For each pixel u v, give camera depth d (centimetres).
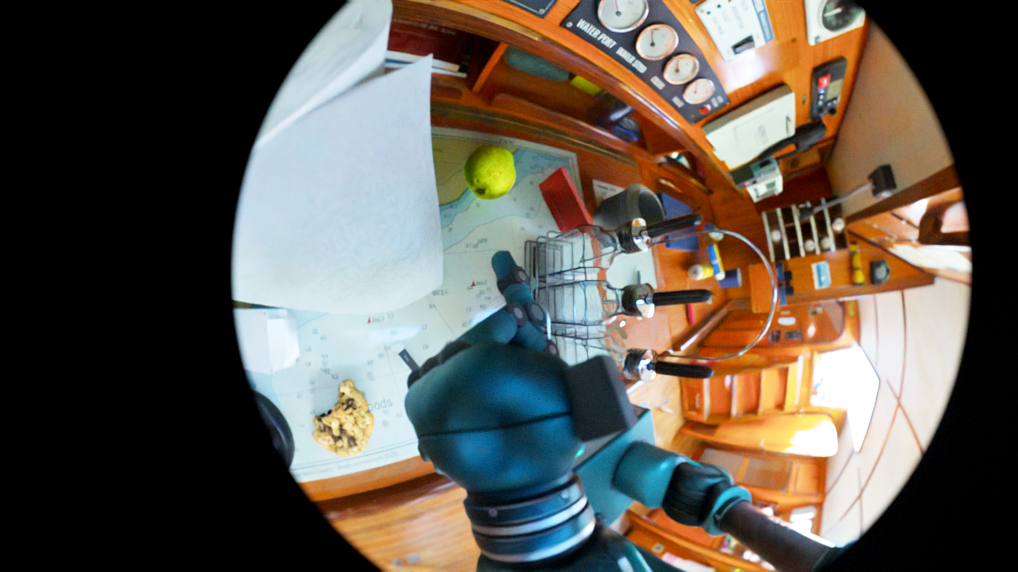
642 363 17.7
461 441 5.6
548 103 36.7
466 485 5.3
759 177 53.7
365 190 5.5
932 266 22.2
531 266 31.2
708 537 106.0
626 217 33.9
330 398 10.3
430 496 13.0
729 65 19.9
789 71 19.0
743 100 27.1
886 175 18.1
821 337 163.6
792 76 19.8
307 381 8.7
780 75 20.2
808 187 65.6
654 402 185.4
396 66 15.9
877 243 45.5
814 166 55.8
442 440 5.4
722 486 26.0
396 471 12.8
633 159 54.5
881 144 17.7
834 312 173.1
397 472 12.8
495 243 27.7
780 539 10.2
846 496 56.4
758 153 41.3
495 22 10.6
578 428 7.2
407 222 9.9
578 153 40.7
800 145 37.0
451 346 7.9
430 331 20.5
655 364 17.6
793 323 227.8
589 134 42.8
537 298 27.3
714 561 70.8
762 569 43.8
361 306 11.4
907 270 36.3
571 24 13.2
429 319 20.6
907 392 38.3
